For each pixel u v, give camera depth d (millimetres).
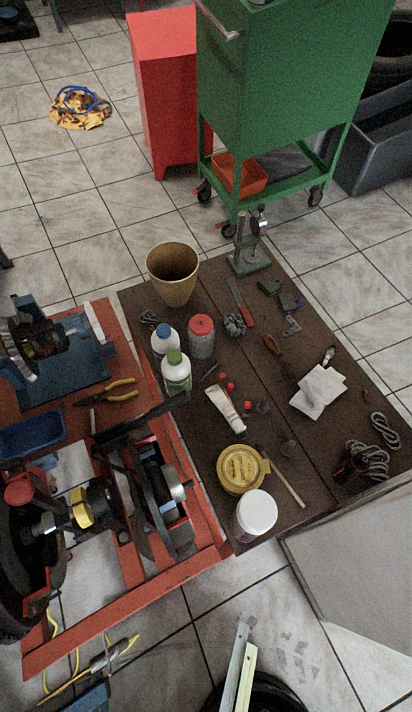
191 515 848
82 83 2989
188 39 2054
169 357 837
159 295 1150
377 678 1285
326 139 2461
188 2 3498
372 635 940
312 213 2324
